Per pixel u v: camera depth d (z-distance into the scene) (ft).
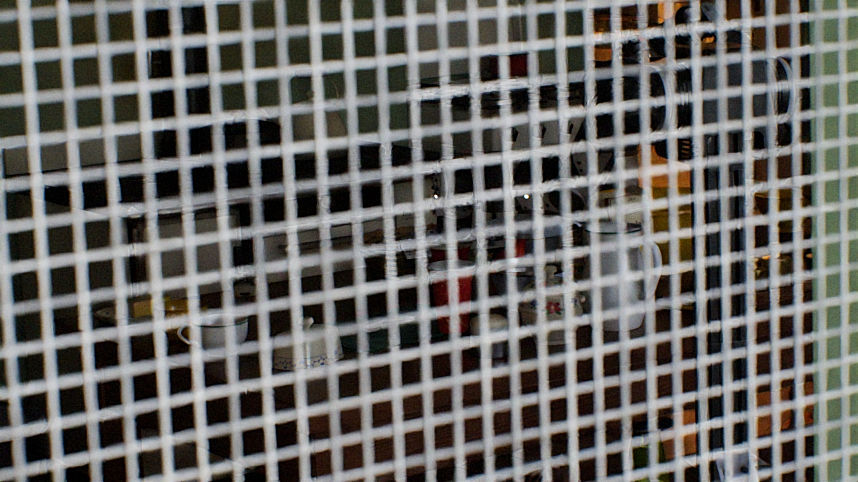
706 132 10.049
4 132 17.408
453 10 20.512
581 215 1.202
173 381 11.151
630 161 19.618
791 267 12.925
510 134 18.745
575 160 10.392
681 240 12.660
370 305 12.338
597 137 10.032
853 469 3.850
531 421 11.032
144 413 11.795
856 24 3.698
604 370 11.273
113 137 17.859
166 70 17.723
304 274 16.862
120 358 11.640
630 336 11.275
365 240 13.240
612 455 18.055
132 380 11.864
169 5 17.594
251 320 12.067
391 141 19.589
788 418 18.978
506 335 1.181
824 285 3.849
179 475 1.073
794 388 14.845
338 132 17.535
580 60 21.599
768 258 12.142
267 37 18.710
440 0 1.127
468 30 20.628
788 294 12.015
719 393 10.433
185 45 17.643
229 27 18.482
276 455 1.105
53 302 1.022
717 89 10.035
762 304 11.893
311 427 10.101
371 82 19.386
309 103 17.551
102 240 16.199
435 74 20.445
